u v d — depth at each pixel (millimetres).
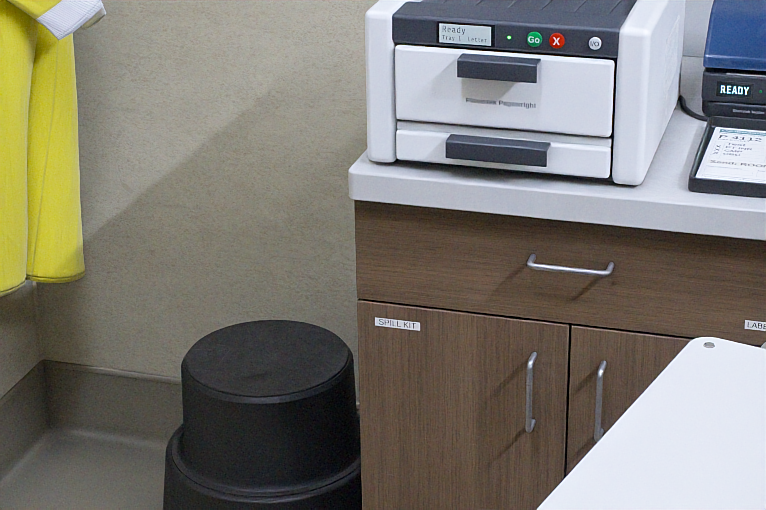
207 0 2774
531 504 2265
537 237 2101
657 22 2011
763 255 2020
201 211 2944
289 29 2751
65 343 3153
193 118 2873
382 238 2168
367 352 2245
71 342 3147
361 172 2114
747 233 1989
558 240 2094
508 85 2028
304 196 2869
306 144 2828
